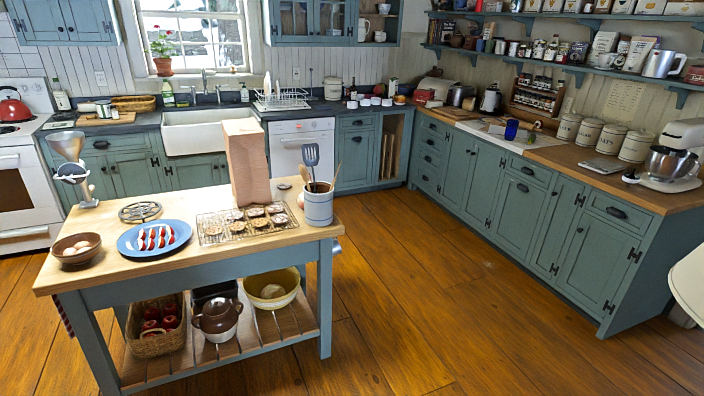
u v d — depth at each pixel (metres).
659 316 2.335
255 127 1.591
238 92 3.337
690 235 1.978
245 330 1.812
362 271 2.635
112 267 1.260
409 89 3.752
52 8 2.369
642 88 2.263
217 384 1.804
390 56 3.806
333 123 3.212
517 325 2.223
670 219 1.786
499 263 2.779
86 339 1.353
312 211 1.510
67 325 1.472
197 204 1.682
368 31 3.401
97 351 1.393
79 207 1.601
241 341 1.751
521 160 2.475
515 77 3.049
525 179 2.469
